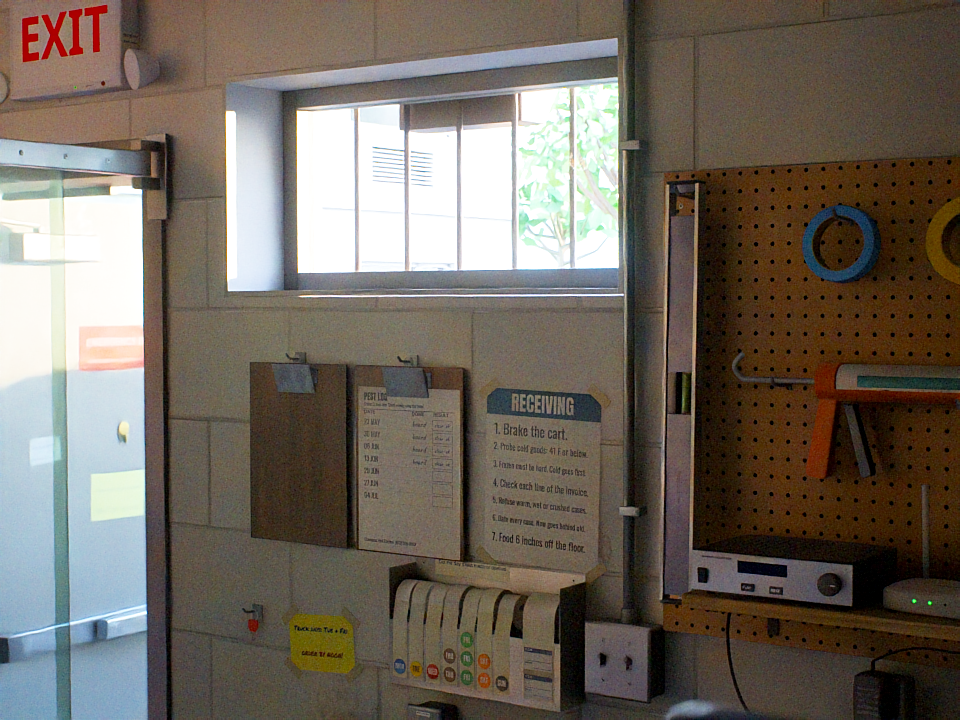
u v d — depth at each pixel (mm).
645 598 2415
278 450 2829
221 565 2941
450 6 2591
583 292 2460
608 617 2454
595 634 2407
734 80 2299
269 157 2988
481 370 2580
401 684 2700
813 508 2228
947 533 2117
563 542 2495
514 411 2541
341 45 2730
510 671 2473
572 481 2481
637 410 2412
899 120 2158
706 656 2358
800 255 2226
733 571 2085
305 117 3015
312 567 2810
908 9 2145
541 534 2519
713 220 2303
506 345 2550
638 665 2364
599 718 2471
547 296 2500
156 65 2950
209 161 2924
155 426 3014
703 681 2362
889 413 2158
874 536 2177
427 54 2621
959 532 2107
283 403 2818
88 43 3034
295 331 2814
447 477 2610
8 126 3256
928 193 2116
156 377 3008
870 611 2003
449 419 2604
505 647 2477
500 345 2556
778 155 2263
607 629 2394
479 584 2591
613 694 2392
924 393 2075
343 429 2739
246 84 2916
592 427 2456
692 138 2342
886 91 2167
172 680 3028
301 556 2824
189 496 2984
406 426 2657
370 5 2689
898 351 2148
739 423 2290
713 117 2321
